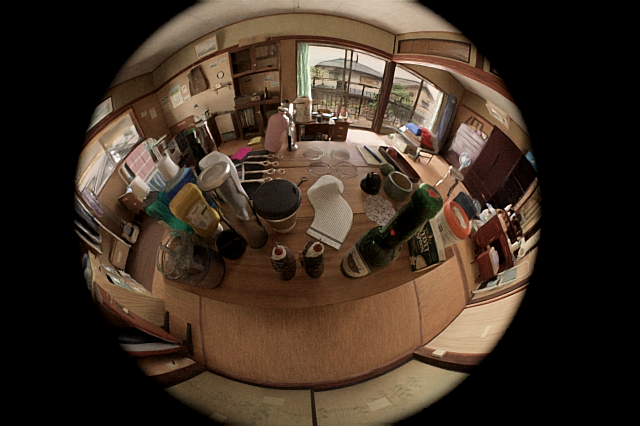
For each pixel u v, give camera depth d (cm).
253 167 42.5
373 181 36.1
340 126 183.8
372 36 68.0
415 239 23.8
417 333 46.6
